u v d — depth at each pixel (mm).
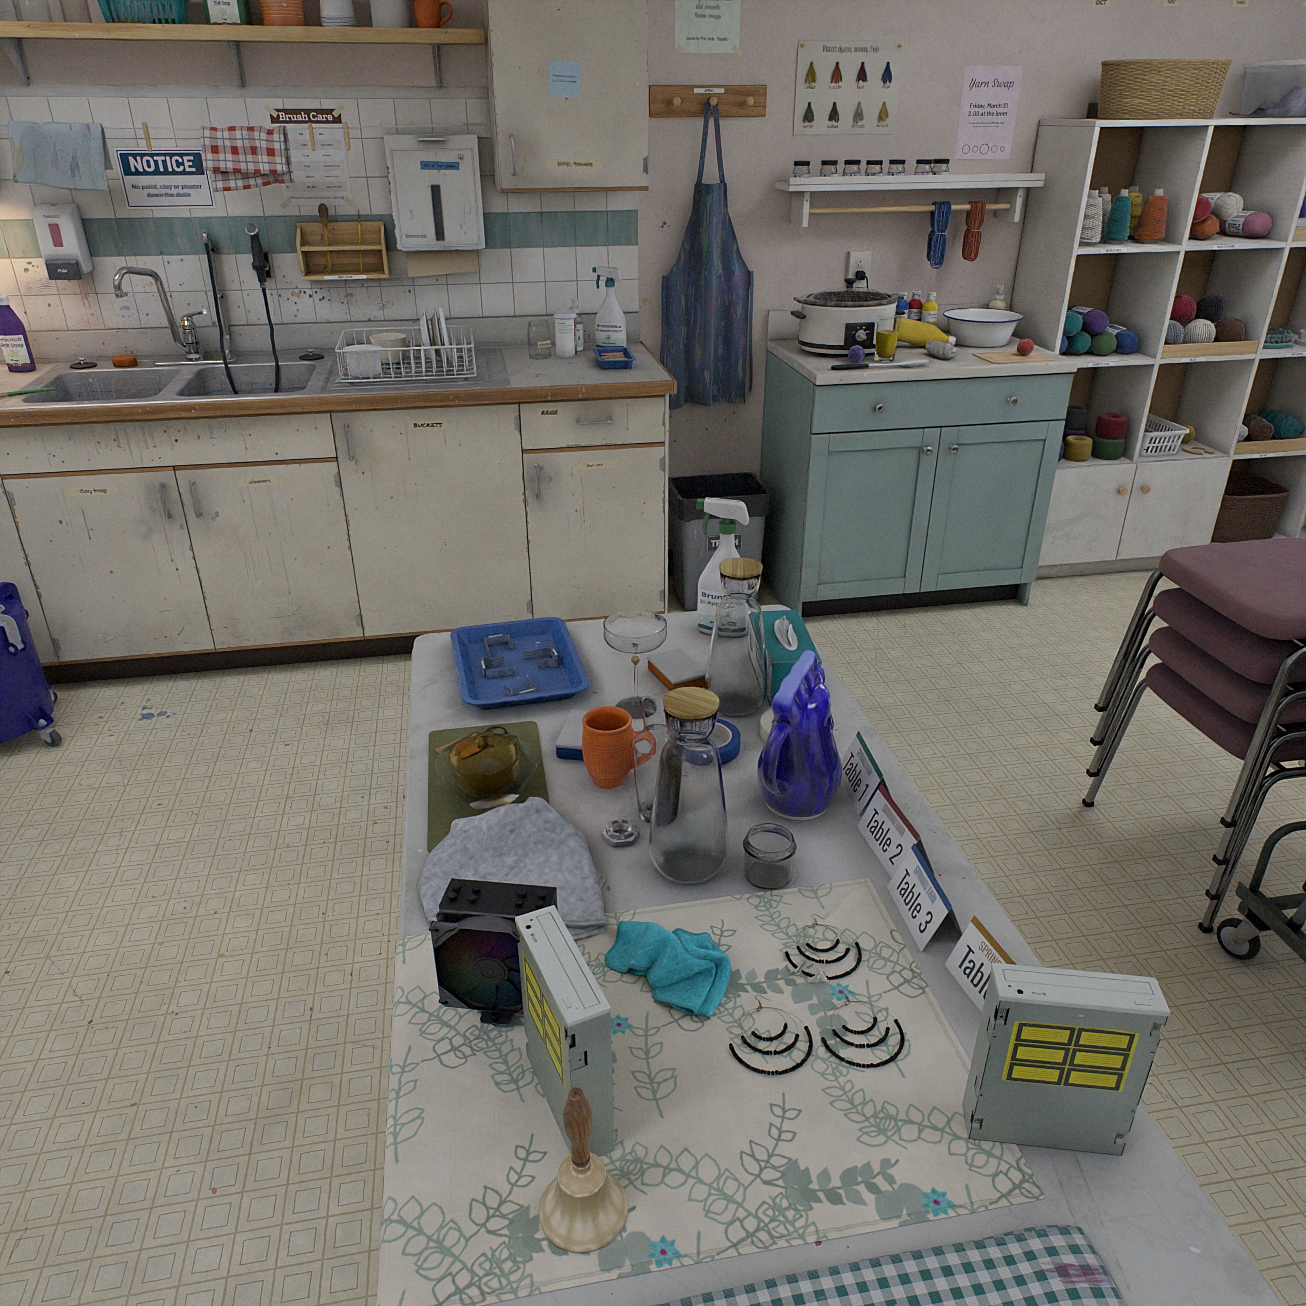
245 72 3081
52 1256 1668
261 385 3348
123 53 3007
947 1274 893
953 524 3594
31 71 2987
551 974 953
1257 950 2194
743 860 1399
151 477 2994
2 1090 1949
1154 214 3479
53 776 2860
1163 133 3535
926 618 3730
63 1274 1643
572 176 3071
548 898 1115
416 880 1365
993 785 2810
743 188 3488
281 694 3256
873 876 1370
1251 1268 910
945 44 3400
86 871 2503
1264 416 4109
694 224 3463
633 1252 921
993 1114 1000
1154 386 4103
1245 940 2197
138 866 2519
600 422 3128
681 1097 1064
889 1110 1050
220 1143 1846
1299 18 3573
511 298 3505
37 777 2856
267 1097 1930
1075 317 3630
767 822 1474
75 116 3048
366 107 3172
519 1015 1160
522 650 1935
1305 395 4032
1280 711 2071
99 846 2588
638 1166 995
